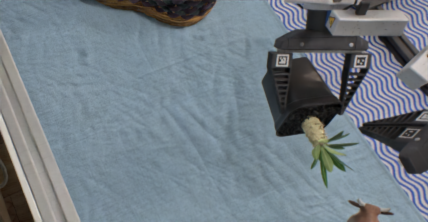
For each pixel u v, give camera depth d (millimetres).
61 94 1208
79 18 1297
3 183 1603
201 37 1270
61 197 486
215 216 1087
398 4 1302
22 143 508
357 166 1130
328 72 1227
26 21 1294
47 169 497
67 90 1213
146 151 1148
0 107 525
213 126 1171
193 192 1108
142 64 1240
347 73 882
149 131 1167
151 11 1288
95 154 1146
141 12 1295
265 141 1155
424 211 1092
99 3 1315
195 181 1118
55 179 493
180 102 1197
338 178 1120
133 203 1099
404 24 748
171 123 1175
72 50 1258
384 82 1214
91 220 1085
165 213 1090
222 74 1226
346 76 885
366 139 1157
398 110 1185
